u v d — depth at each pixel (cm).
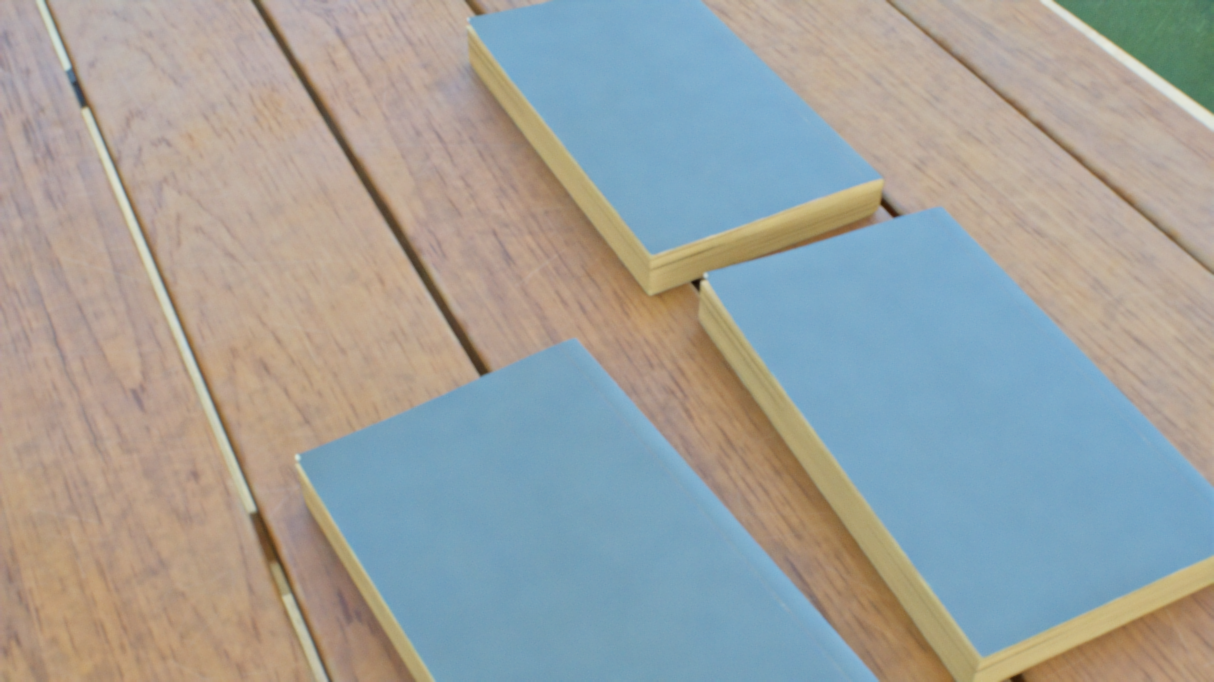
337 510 43.9
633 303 53.9
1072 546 43.5
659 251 52.8
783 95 60.3
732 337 50.6
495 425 46.7
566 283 54.6
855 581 44.9
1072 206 58.3
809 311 50.7
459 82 64.0
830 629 41.4
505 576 42.4
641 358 51.8
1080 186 59.3
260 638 43.1
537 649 40.6
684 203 54.9
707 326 52.6
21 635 43.1
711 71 61.4
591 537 43.5
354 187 58.6
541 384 48.0
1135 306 54.1
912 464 45.7
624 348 52.1
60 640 43.0
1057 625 41.4
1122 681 42.4
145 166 59.4
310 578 44.7
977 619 41.4
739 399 50.4
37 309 53.2
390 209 57.8
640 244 53.3
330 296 53.9
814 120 59.1
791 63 65.5
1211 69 90.6
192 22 67.2
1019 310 51.0
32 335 52.2
